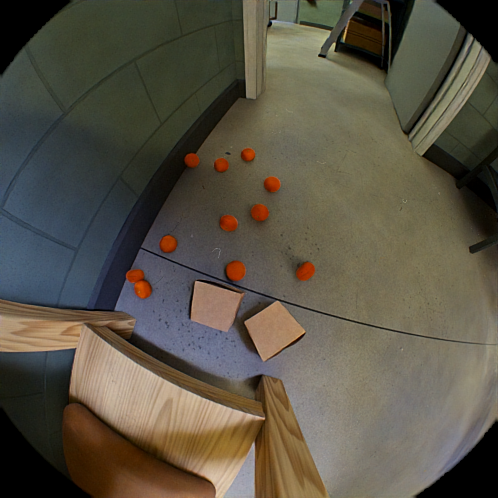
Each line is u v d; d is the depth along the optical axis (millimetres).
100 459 99
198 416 205
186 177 601
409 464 199
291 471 97
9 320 98
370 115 768
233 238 520
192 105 517
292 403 363
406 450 241
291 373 393
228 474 159
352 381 375
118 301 453
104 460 101
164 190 544
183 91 443
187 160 574
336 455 286
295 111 742
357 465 256
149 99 346
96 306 372
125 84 261
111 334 295
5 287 132
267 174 600
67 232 268
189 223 538
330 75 951
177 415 203
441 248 501
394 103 829
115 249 413
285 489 70
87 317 277
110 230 390
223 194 572
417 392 334
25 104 91
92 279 361
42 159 170
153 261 497
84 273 333
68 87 151
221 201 563
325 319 439
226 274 484
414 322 419
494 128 271
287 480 83
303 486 73
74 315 248
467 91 260
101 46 152
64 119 179
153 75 314
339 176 600
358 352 403
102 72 195
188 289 470
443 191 598
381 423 313
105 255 392
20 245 165
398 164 637
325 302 455
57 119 165
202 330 433
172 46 303
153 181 483
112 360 229
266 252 505
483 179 515
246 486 249
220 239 519
